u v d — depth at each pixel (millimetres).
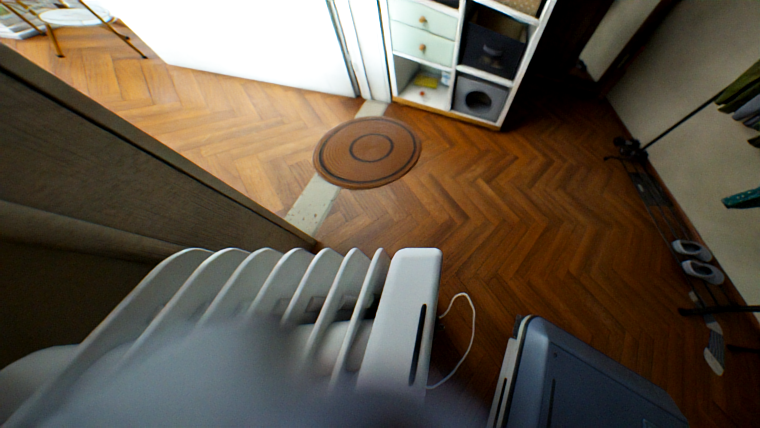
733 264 1207
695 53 1599
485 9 1179
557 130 1727
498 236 968
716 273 1082
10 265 215
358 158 988
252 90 1058
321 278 304
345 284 301
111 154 256
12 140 197
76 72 852
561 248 1030
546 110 1887
